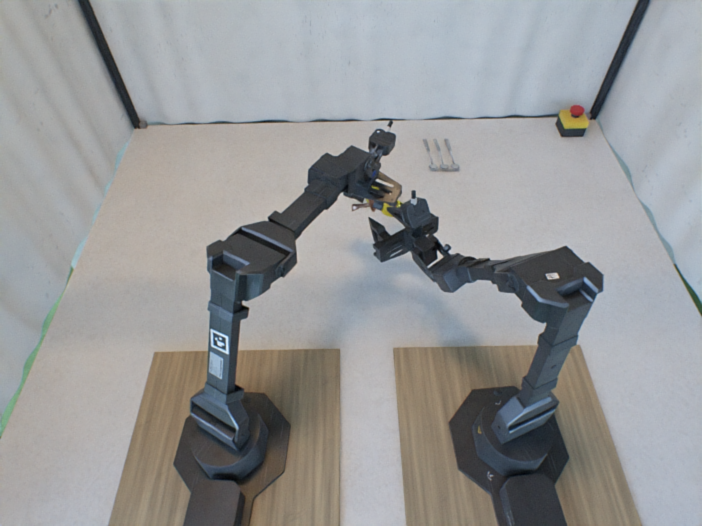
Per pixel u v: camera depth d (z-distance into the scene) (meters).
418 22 1.308
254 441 0.831
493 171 1.389
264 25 1.321
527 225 1.258
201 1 1.265
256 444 0.835
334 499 0.848
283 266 0.679
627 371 1.001
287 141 1.489
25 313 1.031
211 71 1.423
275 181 1.377
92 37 1.312
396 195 0.968
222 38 1.339
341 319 1.090
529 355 1.014
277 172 1.401
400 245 1.002
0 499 0.867
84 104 1.274
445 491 0.853
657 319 1.077
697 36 1.096
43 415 0.962
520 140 1.475
